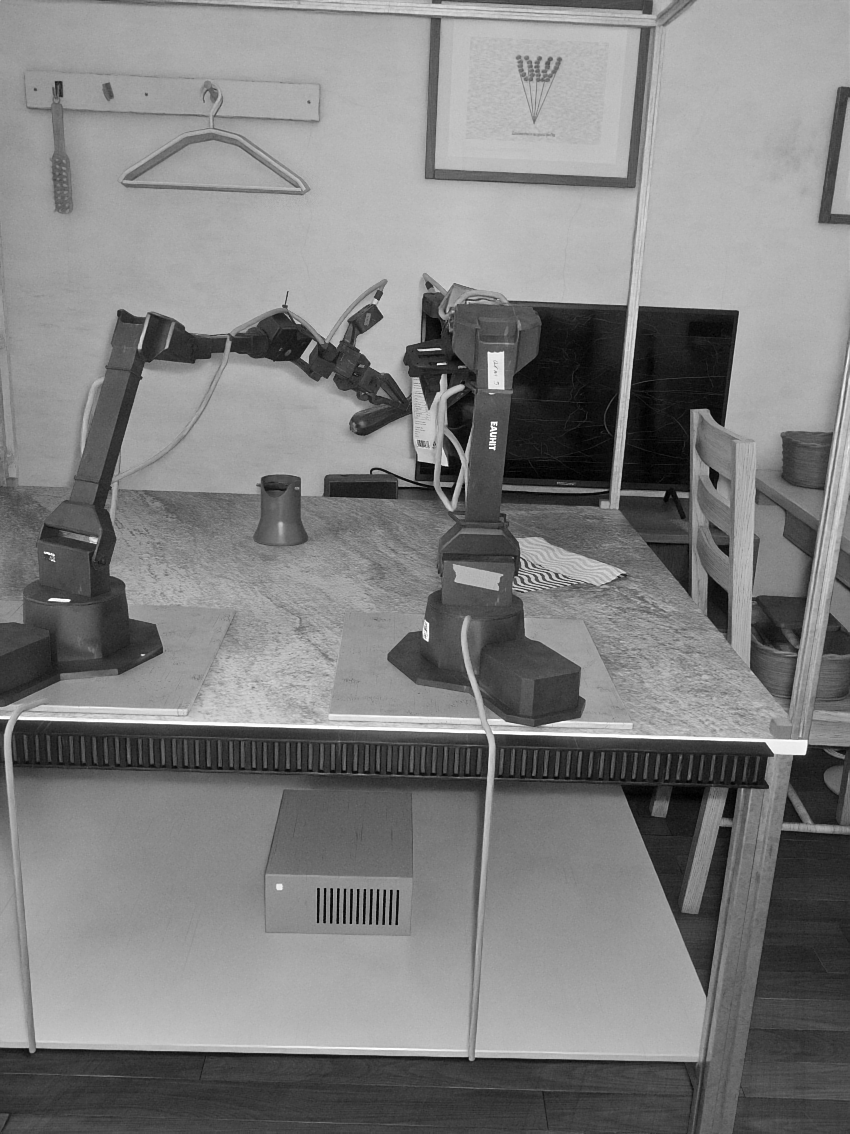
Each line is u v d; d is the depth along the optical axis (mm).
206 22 2362
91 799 1938
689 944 1972
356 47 2378
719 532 2344
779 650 1943
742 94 2409
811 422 2633
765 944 1982
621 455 2201
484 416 1188
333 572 1718
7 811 1885
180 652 1335
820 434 2594
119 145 2438
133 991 1449
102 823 1860
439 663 1294
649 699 1275
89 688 1217
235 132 2430
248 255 2511
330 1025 1401
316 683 1279
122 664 1266
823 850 2310
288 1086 1598
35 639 1213
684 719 1223
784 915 2072
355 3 1941
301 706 1214
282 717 1183
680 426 2455
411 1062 1656
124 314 1332
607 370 2416
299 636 1431
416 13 1947
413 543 1909
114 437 1299
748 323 2561
